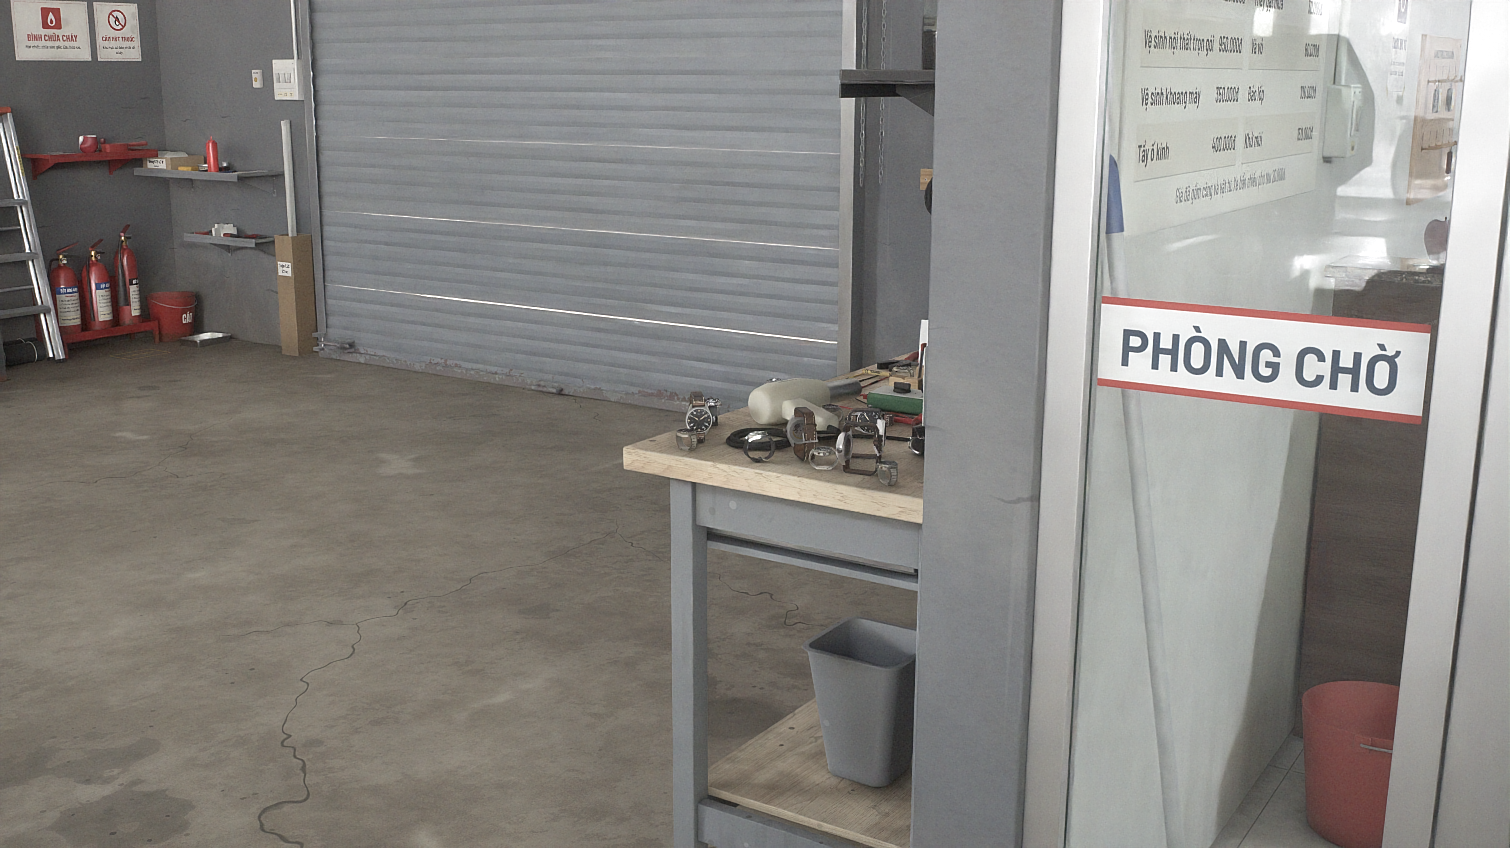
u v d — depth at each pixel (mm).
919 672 1973
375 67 7131
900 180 5752
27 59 7464
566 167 6580
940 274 1850
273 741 3256
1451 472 1585
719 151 6124
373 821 2910
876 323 5926
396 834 2861
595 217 6544
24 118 7494
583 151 6511
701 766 2509
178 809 2950
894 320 5879
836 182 5843
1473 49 1500
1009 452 1842
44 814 2924
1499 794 1623
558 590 4219
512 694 3511
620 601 4133
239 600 4125
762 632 3908
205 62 7888
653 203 6356
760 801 2485
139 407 6495
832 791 2520
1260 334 1691
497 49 6701
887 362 3010
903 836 2371
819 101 5829
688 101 6170
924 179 5674
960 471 1885
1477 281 1537
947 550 1916
